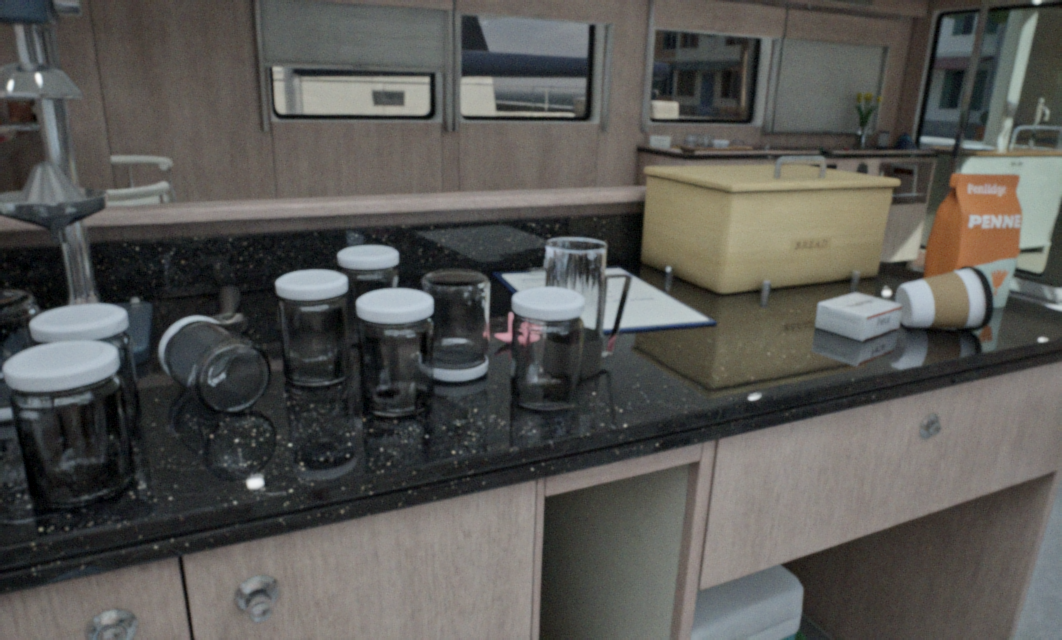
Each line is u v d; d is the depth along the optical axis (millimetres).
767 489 806
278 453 599
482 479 616
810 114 5045
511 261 1224
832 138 5226
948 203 1076
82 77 3193
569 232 1256
